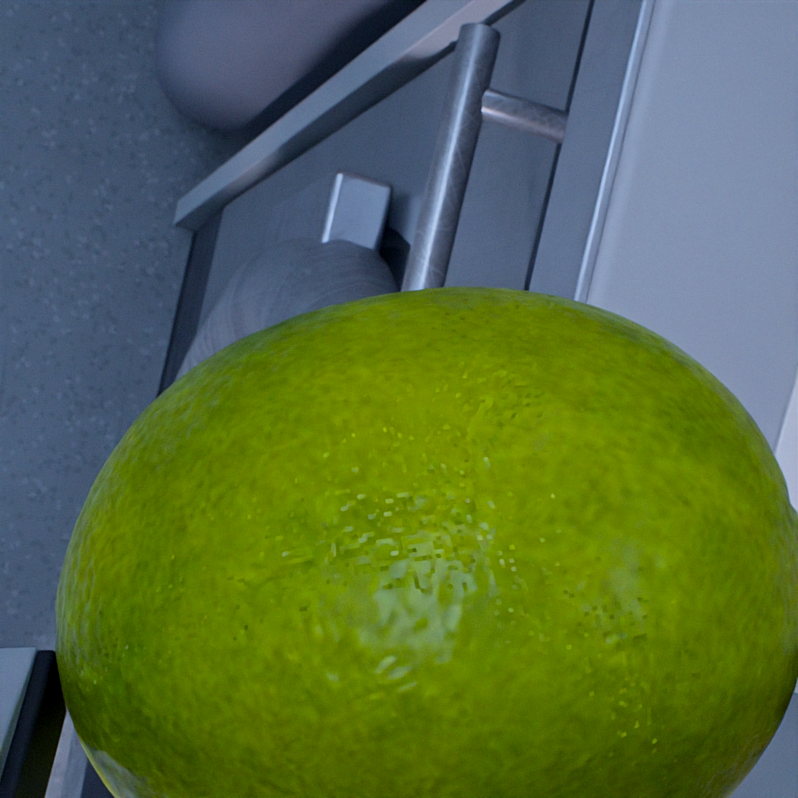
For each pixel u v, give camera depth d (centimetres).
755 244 41.3
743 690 17.4
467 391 17.0
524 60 61.3
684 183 40.7
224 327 79.6
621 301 40.5
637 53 40.3
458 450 16.6
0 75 125.7
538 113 52.0
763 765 42.5
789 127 41.3
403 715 16.5
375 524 16.5
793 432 41.7
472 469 16.6
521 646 16.3
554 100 57.5
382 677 16.4
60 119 127.1
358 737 16.7
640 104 40.3
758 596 17.4
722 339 41.3
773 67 41.0
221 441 17.6
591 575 16.4
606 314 18.6
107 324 129.2
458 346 17.5
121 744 18.1
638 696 16.7
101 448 129.8
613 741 16.8
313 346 18.0
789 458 41.7
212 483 17.4
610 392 17.2
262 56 97.0
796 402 41.6
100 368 129.3
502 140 61.8
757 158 41.1
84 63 127.2
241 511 17.1
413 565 16.3
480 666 16.3
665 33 40.3
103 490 18.9
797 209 41.5
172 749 17.6
